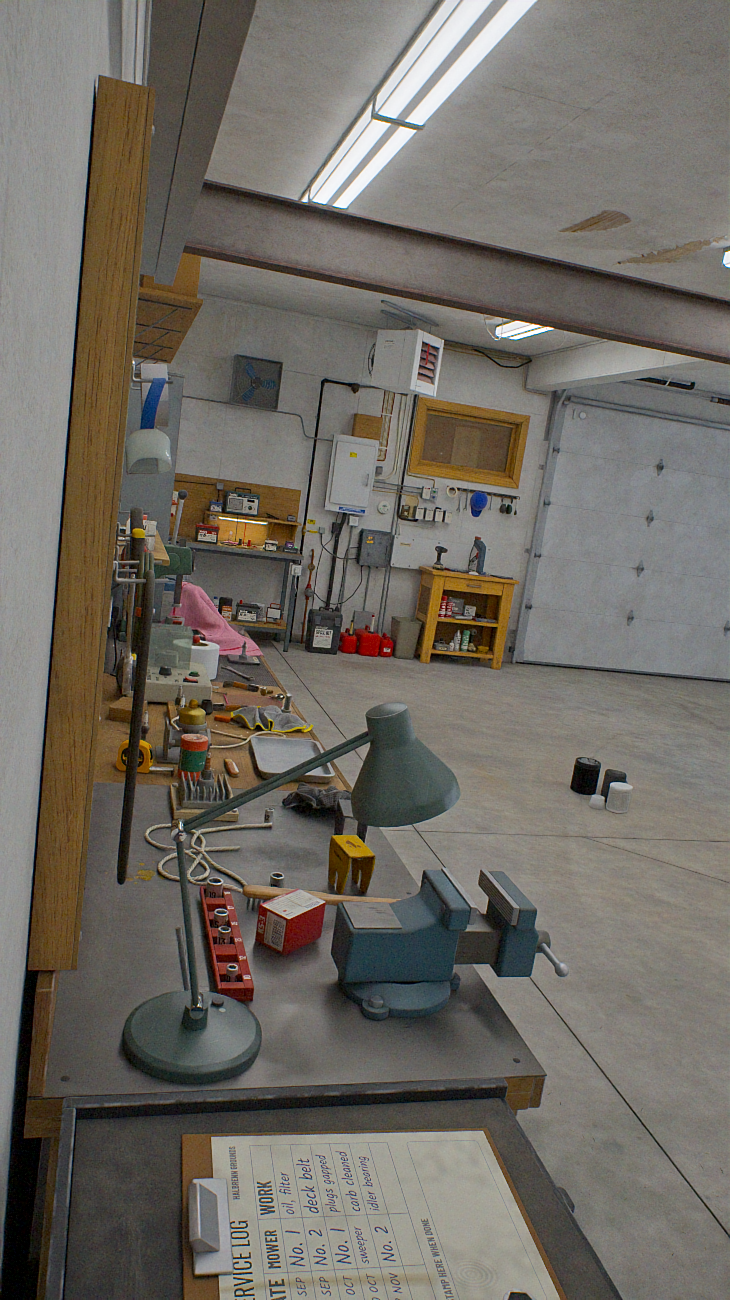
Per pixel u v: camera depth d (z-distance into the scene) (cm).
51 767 94.3
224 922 136.7
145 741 225.9
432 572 855.3
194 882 150.6
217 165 450.9
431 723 649.1
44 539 71.8
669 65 290.5
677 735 722.4
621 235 469.9
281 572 869.6
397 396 861.4
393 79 316.8
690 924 378.3
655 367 671.0
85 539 90.3
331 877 161.0
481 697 759.0
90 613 91.9
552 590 939.7
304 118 376.0
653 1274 198.6
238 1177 83.0
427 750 108.6
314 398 842.3
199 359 809.7
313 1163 86.0
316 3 283.5
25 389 49.3
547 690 828.7
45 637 83.4
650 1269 199.8
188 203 217.4
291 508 856.8
